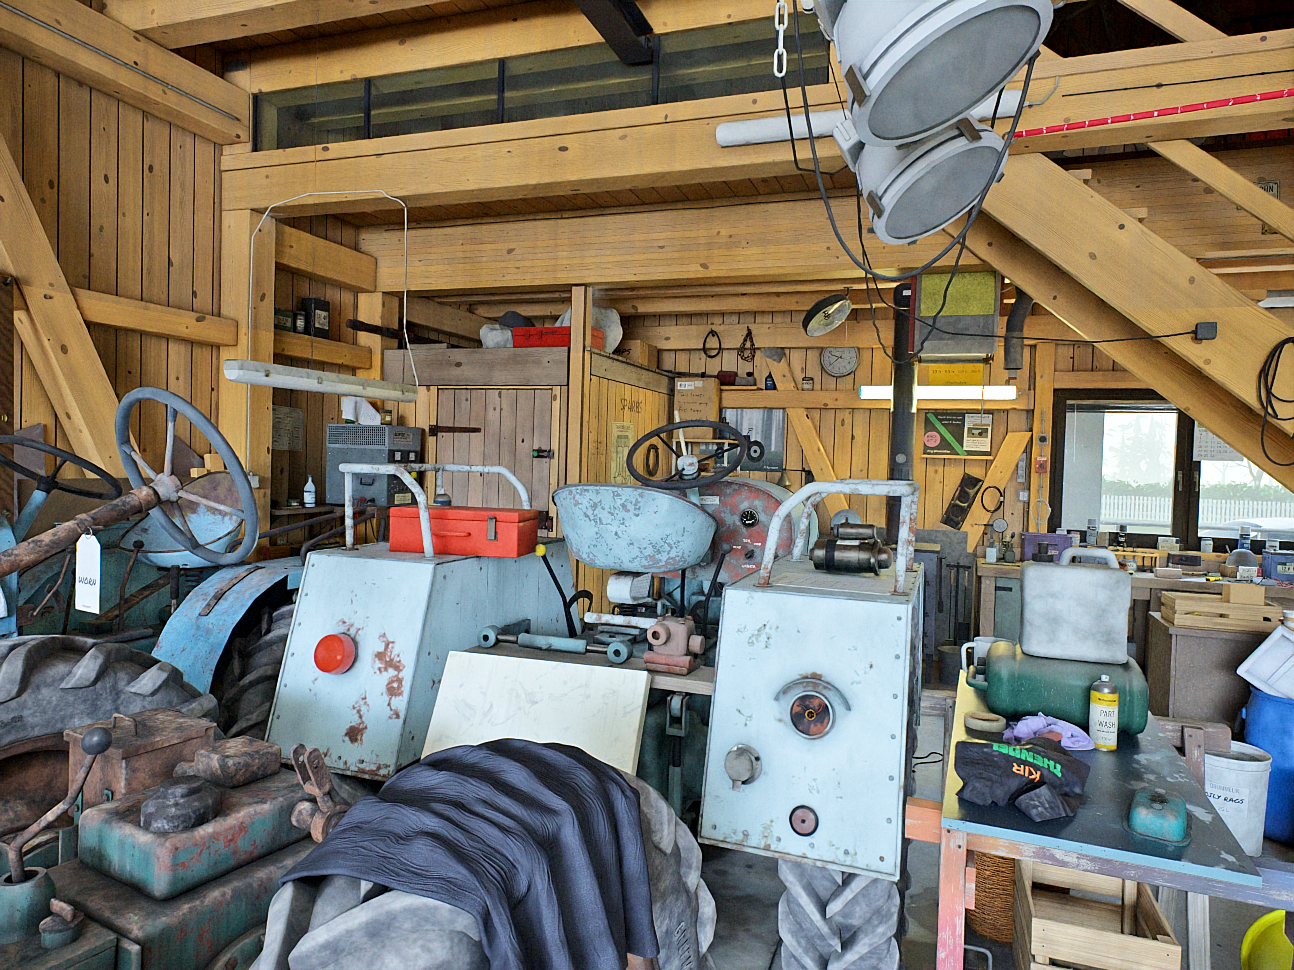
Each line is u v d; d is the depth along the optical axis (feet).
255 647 9.671
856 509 22.597
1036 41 4.004
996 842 5.840
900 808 6.095
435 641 8.000
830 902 6.392
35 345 12.333
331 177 14.708
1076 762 6.307
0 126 12.044
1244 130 10.595
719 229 16.223
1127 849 5.317
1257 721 12.049
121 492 9.744
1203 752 8.125
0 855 4.748
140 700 6.572
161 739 5.719
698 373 24.078
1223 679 13.683
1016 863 8.653
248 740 5.525
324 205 14.992
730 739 6.628
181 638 9.387
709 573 11.441
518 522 9.213
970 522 21.268
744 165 12.269
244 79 15.351
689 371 24.182
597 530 8.397
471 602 8.578
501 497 18.118
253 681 9.442
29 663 5.973
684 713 7.137
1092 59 10.678
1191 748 8.159
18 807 6.242
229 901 4.639
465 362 18.337
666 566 8.464
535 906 3.398
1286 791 11.674
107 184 13.535
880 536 21.836
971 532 21.263
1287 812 11.675
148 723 6.028
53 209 12.762
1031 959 7.462
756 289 18.490
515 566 9.421
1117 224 11.195
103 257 13.509
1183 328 10.951
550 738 7.201
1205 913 7.893
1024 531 21.194
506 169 13.528
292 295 17.320
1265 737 11.917
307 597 8.304
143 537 11.388
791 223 15.748
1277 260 15.181
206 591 9.781
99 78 12.882
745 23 12.843
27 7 11.713
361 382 13.296
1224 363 10.803
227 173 15.504
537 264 17.573
